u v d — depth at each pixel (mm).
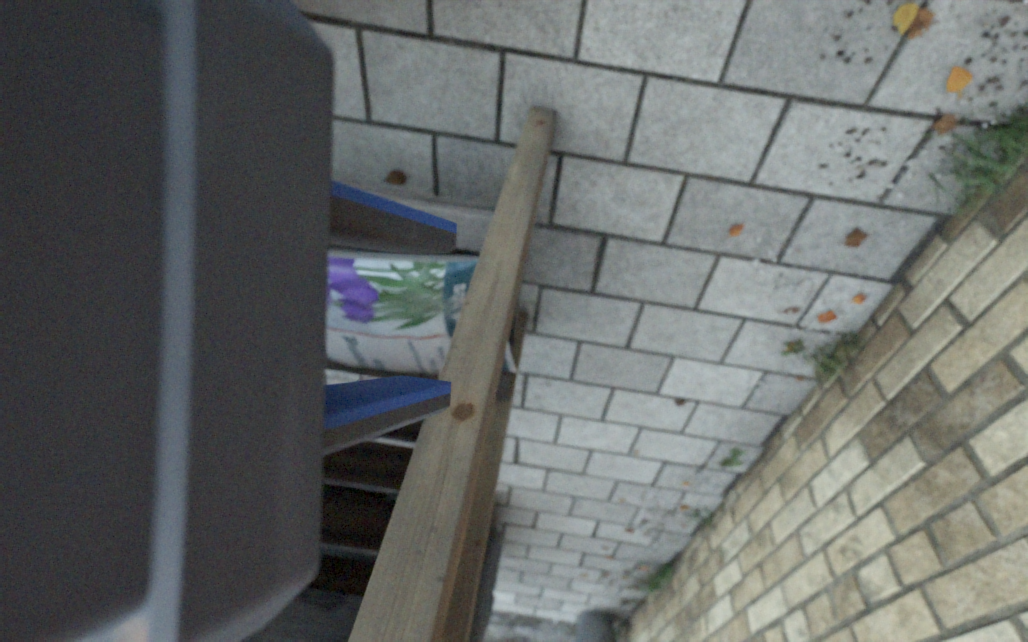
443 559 307
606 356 1274
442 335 799
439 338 798
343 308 769
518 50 808
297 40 78
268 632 295
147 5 64
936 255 950
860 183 896
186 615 67
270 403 76
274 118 75
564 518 1922
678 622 1951
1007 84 771
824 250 997
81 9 57
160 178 64
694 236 1006
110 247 60
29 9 54
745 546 1514
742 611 1472
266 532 77
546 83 836
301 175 80
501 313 473
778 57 773
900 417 972
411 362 836
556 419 1483
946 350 891
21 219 53
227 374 70
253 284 73
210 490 69
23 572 55
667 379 1310
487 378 414
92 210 58
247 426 73
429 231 133
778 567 1309
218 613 71
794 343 1166
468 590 740
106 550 61
